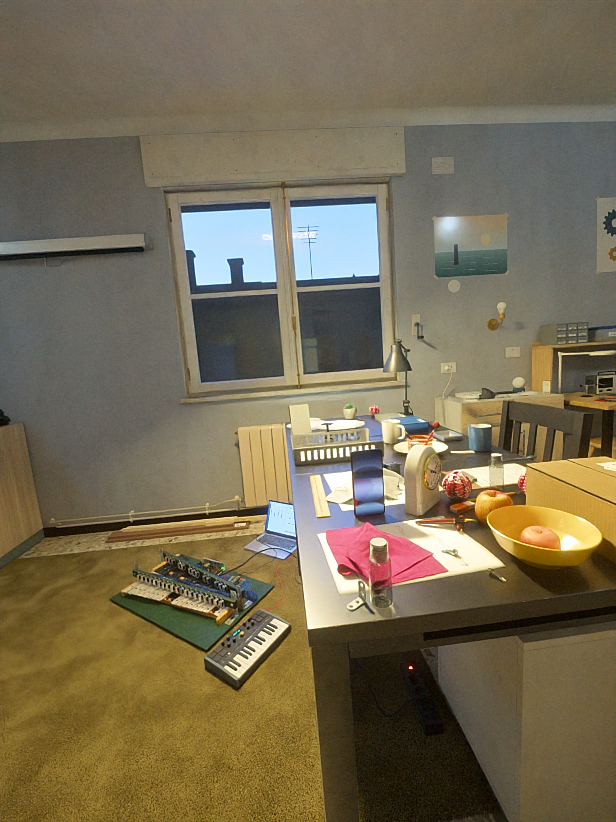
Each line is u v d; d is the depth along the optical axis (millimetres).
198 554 2170
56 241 2271
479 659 869
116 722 1148
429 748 1000
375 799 893
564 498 684
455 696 1028
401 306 2583
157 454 2590
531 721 716
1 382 2442
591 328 2577
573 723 725
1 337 2404
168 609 1662
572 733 728
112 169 2321
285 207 2450
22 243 2257
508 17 1736
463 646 951
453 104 2342
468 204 2524
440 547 675
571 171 2548
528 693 706
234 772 979
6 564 2219
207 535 2442
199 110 2222
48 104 2064
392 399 2669
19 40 1654
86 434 2532
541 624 583
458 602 525
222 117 2293
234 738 1069
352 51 1875
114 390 2507
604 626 712
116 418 2534
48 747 1079
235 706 1174
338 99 2222
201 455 2615
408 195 2485
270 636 1422
